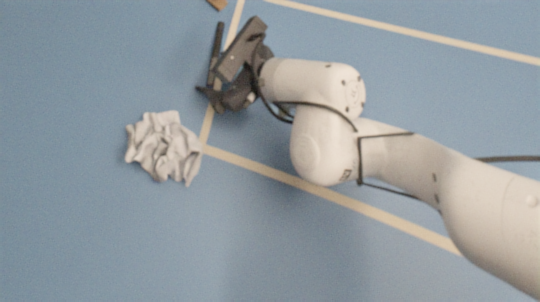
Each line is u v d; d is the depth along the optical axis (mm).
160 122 673
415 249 591
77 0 824
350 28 791
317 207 611
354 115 463
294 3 825
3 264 577
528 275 309
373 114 692
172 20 797
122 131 669
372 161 468
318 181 438
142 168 636
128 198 614
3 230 597
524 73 745
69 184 626
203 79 723
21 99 702
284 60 544
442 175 368
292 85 498
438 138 674
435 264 583
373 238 594
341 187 627
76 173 634
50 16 801
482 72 744
